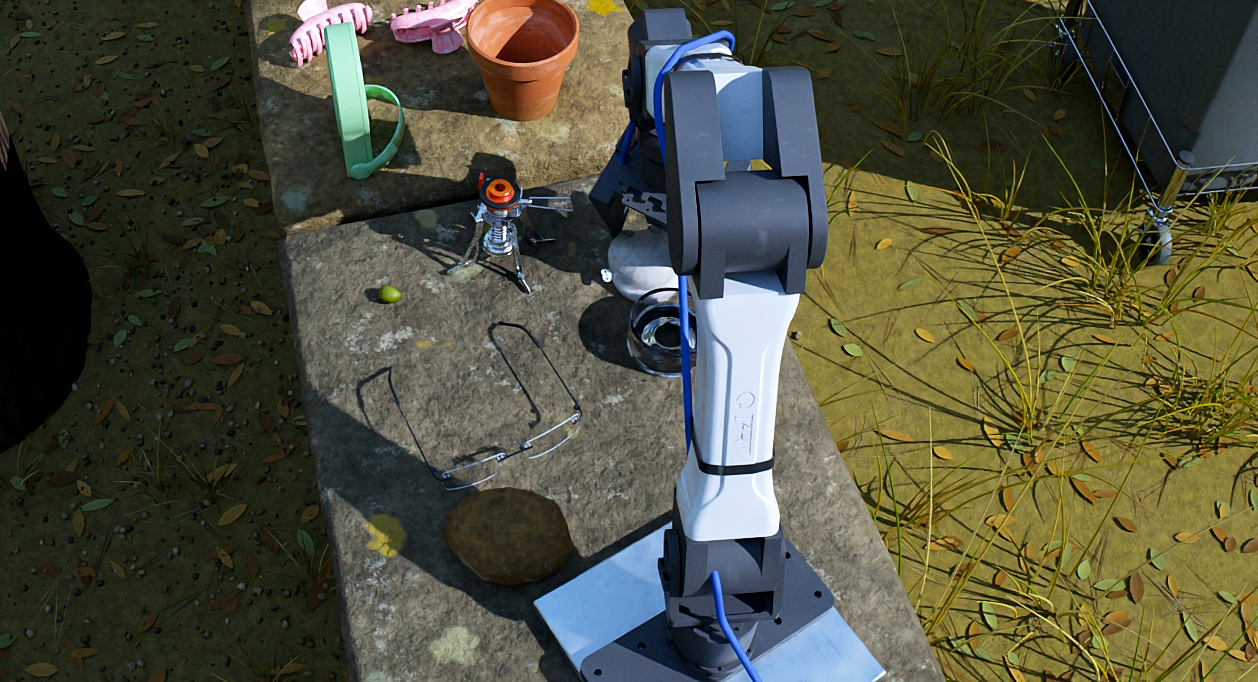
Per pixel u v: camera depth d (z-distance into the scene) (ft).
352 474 3.519
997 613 5.267
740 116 2.675
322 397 3.716
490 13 4.536
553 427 3.600
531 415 3.635
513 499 3.248
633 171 3.795
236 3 8.751
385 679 3.064
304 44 4.718
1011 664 5.074
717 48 3.140
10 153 6.171
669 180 2.634
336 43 4.151
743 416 2.627
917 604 5.227
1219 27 5.841
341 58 4.120
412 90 4.667
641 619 3.101
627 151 3.807
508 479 3.483
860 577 3.179
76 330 6.650
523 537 3.205
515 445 3.564
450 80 4.697
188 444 6.210
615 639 3.065
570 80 4.664
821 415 3.593
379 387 3.734
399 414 3.661
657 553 3.237
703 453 2.688
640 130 3.548
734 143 2.680
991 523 5.600
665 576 2.857
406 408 3.675
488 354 3.802
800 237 2.483
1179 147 6.342
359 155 4.304
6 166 6.071
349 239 4.163
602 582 3.186
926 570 5.148
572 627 3.098
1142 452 5.781
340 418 3.659
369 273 4.055
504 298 3.954
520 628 3.150
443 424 3.629
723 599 2.876
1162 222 6.508
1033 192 6.979
